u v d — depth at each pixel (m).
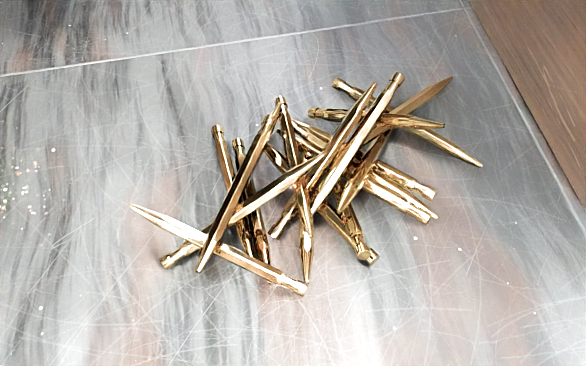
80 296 0.506
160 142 0.598
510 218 0.538
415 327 0.483
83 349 0.480
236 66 0.656
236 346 0.478
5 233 0.543
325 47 0.669
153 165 0.582
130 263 0.523
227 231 0.538
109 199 0.561
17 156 0.593
